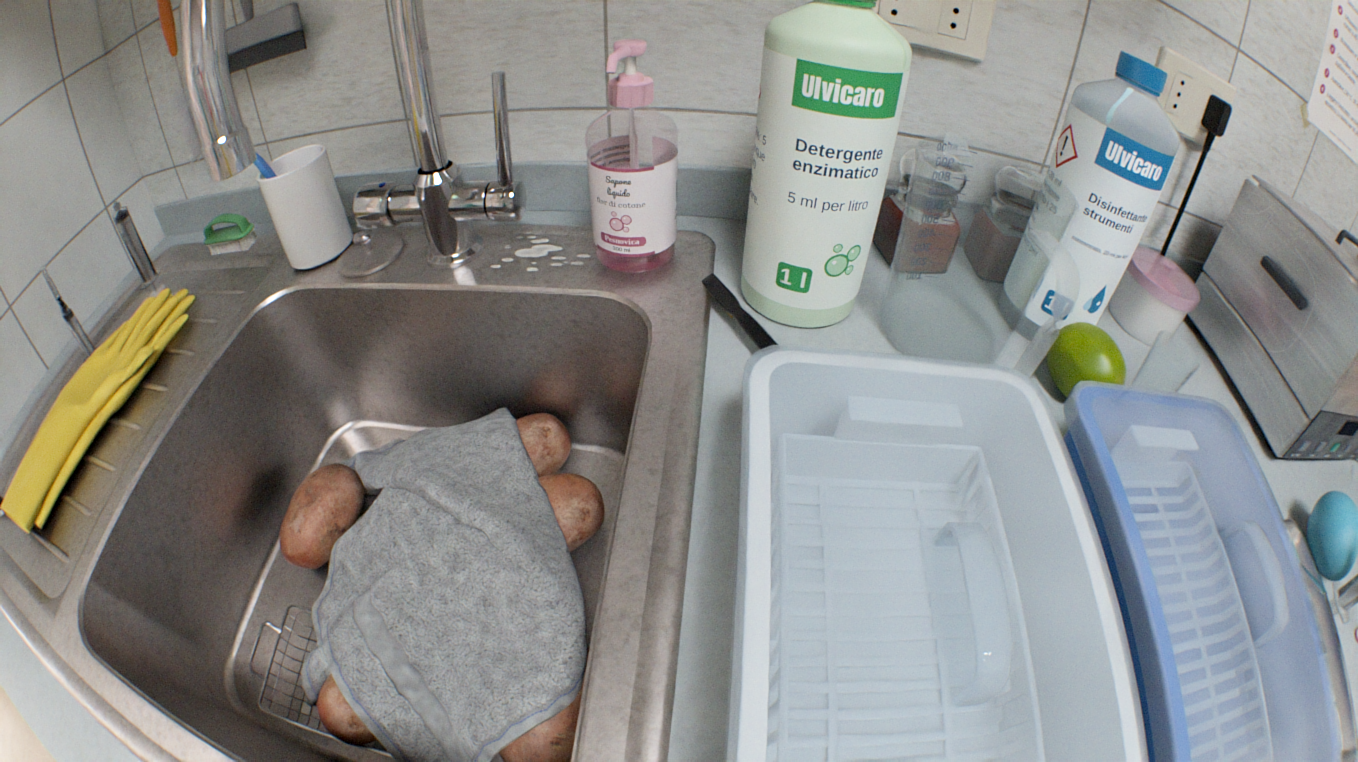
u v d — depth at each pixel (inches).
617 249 15.81
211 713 9.06
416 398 19.57
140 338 13.21
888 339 14.94
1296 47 8.77
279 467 16.86
